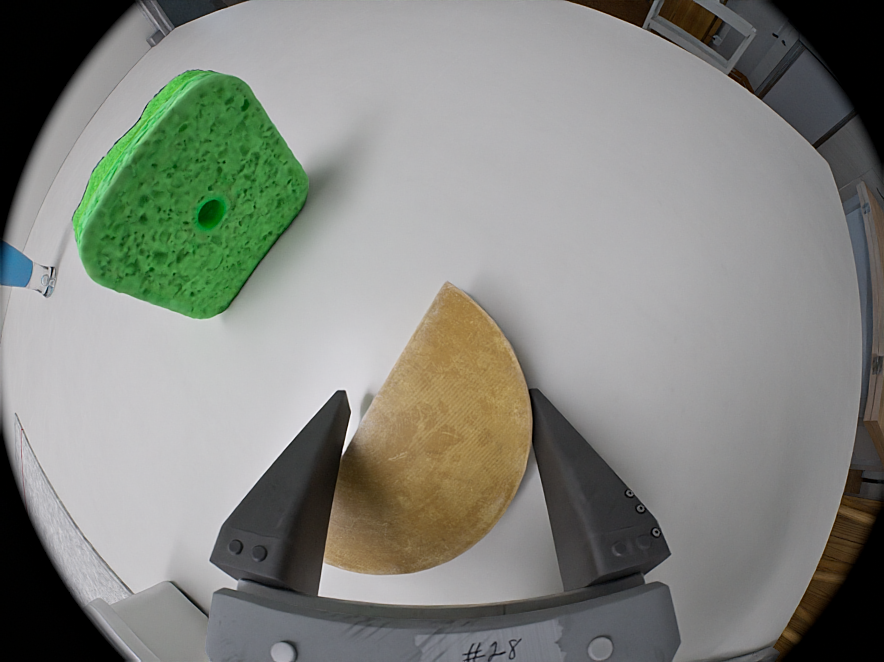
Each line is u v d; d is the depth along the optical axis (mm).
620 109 182
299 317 158
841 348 147
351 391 151
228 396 151
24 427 143
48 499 125
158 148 69
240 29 229
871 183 736
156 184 78
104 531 130
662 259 160
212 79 69
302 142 179
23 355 160
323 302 159
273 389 151
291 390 151
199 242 115
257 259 160
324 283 161
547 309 156
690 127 181
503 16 207
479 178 170
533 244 162
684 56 204
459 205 167
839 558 422
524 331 155
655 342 152
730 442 141
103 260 71
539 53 194
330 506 100
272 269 163
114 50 192
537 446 120
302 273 162
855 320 151
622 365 151
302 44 206
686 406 146
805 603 460
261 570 57
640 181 170
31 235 198
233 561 57
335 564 111
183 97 64
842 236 167
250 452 146
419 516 115
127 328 160
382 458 117
